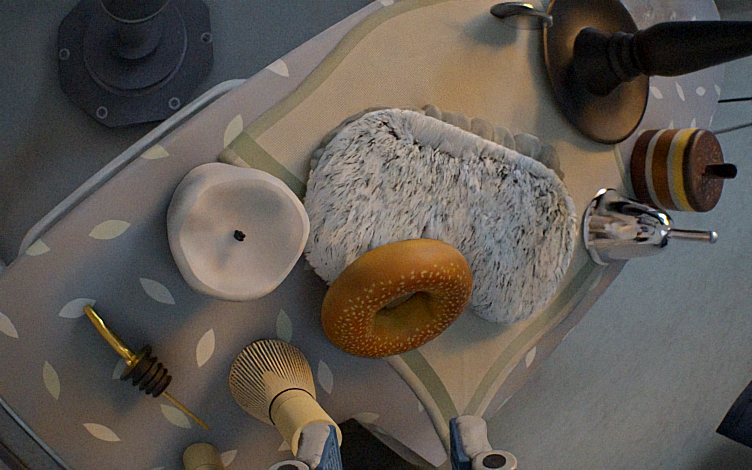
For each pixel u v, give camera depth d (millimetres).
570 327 472
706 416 443
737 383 447
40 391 280
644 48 382
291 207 271
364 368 380
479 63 403
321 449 172
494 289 384
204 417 331
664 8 515
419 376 401
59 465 293
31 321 277
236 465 342
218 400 334
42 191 1002
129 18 659
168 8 992
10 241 974
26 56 954
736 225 643
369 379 383
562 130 447
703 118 561
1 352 267
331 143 336
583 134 442
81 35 970
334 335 324
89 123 1039
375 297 304
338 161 331
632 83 484
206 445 328
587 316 701
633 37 395
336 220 327
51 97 993
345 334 321
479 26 401
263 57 1201
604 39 428
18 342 273
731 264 593
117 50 905
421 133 345
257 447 348
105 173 839
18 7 928
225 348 335
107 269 298
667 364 539
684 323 572
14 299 271
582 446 519
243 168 269
